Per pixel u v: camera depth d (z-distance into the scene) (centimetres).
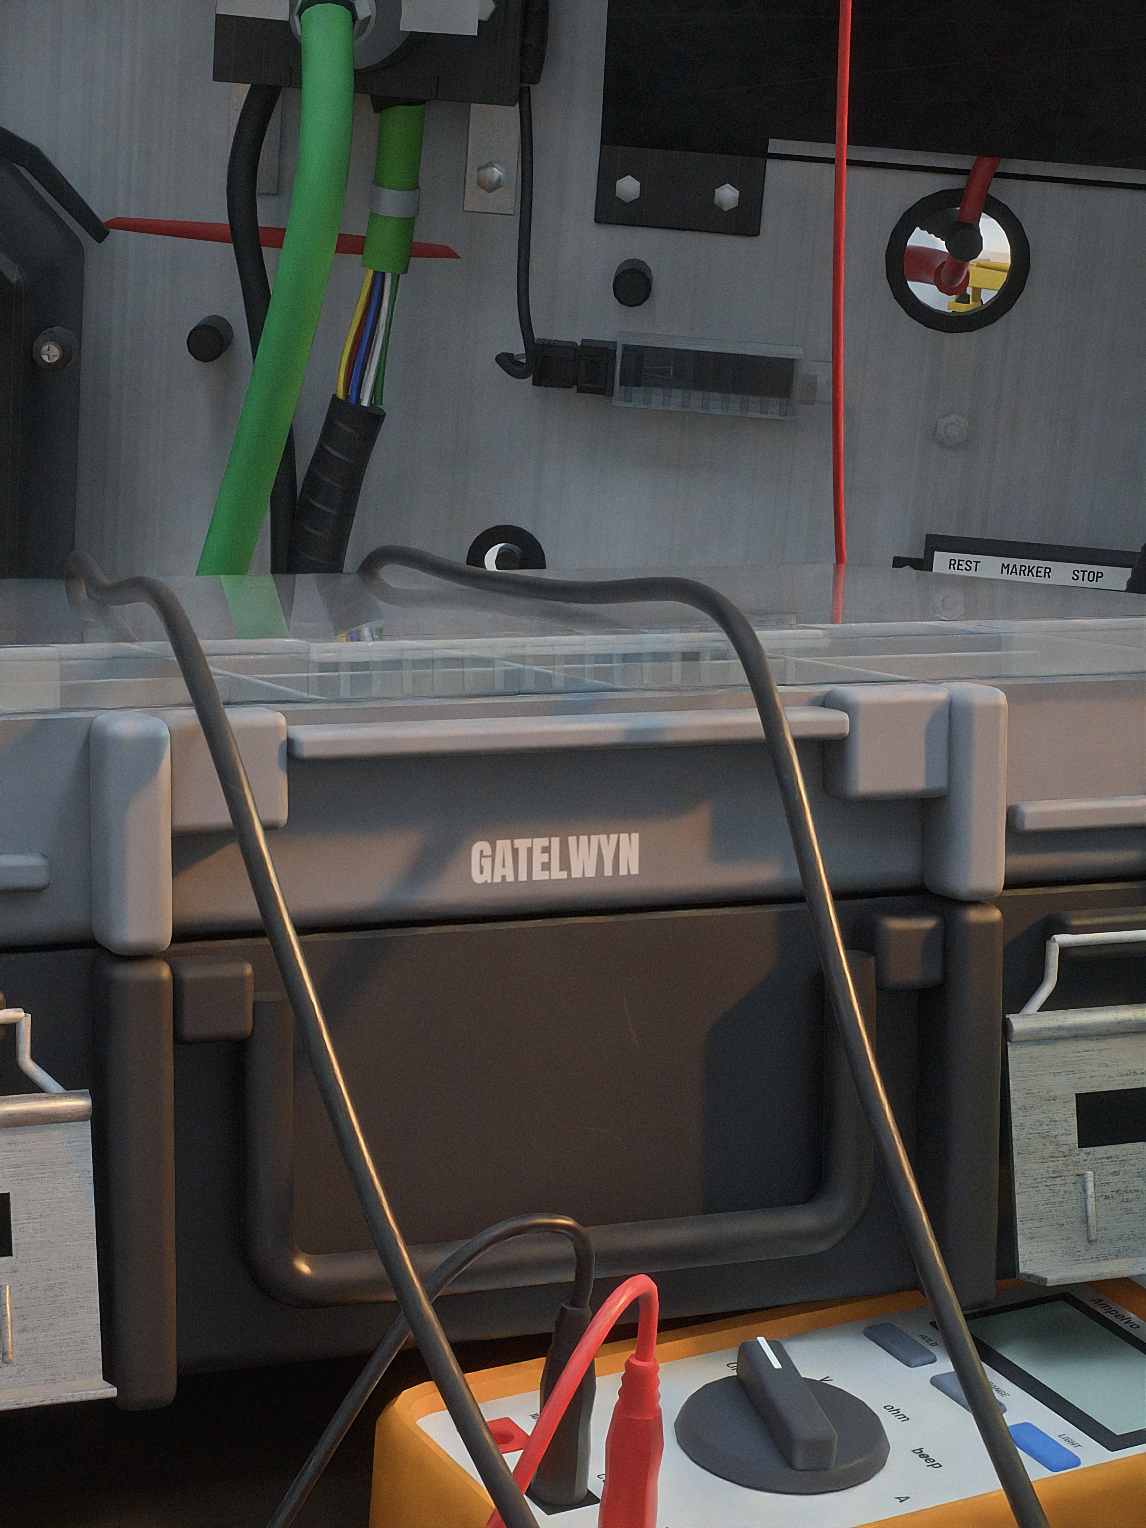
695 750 66.3
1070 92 118.3
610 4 116.3
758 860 67.2
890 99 119.6
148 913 60.5
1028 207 123.6
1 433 116.3
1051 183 123.3
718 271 124.8
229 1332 63.7
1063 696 69.6
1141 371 125.2
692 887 66.7
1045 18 115.0
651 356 125.7
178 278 125.8
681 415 126.5
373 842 63.8
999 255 504.7
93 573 75.0
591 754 65.4
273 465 107.4
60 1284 60.7
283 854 63.1
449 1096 65.0
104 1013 60.9
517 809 64.9
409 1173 64.9
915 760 67.0
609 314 125.5
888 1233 69.3
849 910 68.1
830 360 125.6
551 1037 65.8
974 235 121.0
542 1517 61.8
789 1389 64.8
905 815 68.4
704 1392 66.1
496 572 77.0
